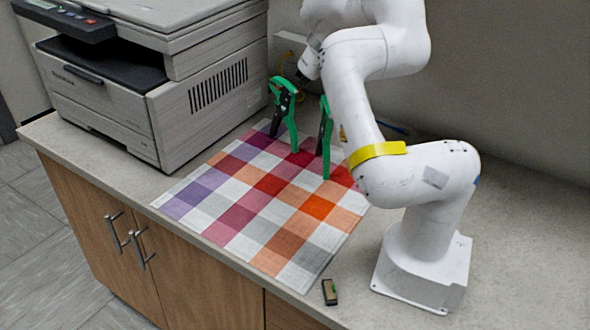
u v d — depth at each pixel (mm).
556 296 719
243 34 947
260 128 1076
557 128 905
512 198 903
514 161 997
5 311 1471
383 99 1109
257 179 925
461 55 936
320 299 701
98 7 812
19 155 2127
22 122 2219
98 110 934
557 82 858
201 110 924
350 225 828
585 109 855
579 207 888
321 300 700
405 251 673
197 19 808
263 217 838
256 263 752
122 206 977
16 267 1612
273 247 781
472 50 917
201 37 832
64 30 829
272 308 822
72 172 1042
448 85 989
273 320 848
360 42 593
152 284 1154
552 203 895
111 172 932
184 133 905
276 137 1048
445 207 589
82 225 1226
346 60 577
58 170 1091
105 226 1118
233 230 810
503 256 782
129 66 867
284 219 836
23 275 1585
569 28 798
